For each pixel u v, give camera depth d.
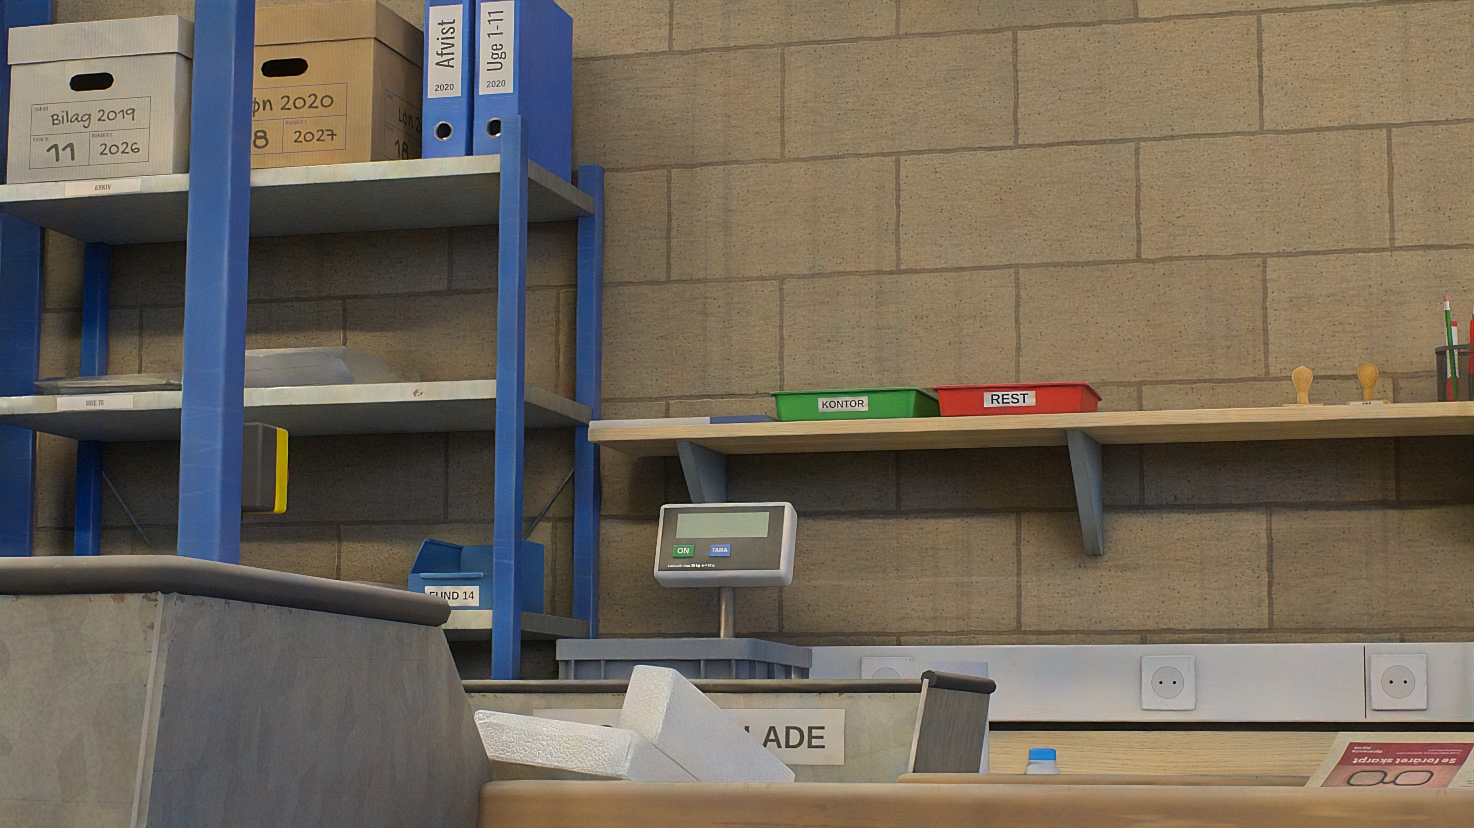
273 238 4.837
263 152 4.408
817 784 1.200
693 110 4.639
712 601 4.522
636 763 1.842
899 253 4.504
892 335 4.490
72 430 4.694
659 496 4.571
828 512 4.484
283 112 4.407
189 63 4.522
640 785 1.219
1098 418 4.122
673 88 4.654
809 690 2.457
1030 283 4.434
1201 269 4.357
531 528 4.612
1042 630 4.358
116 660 0.968
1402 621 4.200
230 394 2.286
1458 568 4.186
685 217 4.619
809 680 2.461
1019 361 4.423
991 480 4.412
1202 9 4.409
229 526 2.277
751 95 4.612
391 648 1.152
